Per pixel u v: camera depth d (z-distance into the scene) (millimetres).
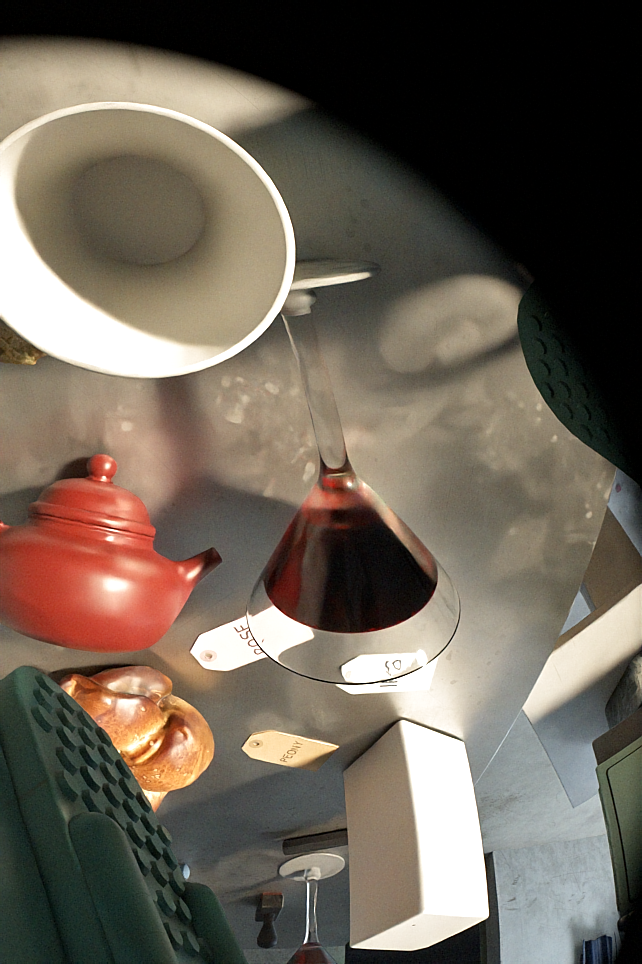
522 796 1862
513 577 255
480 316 156
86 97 132
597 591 392
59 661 398
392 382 202
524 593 260
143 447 266
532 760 1673
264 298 115
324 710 383
